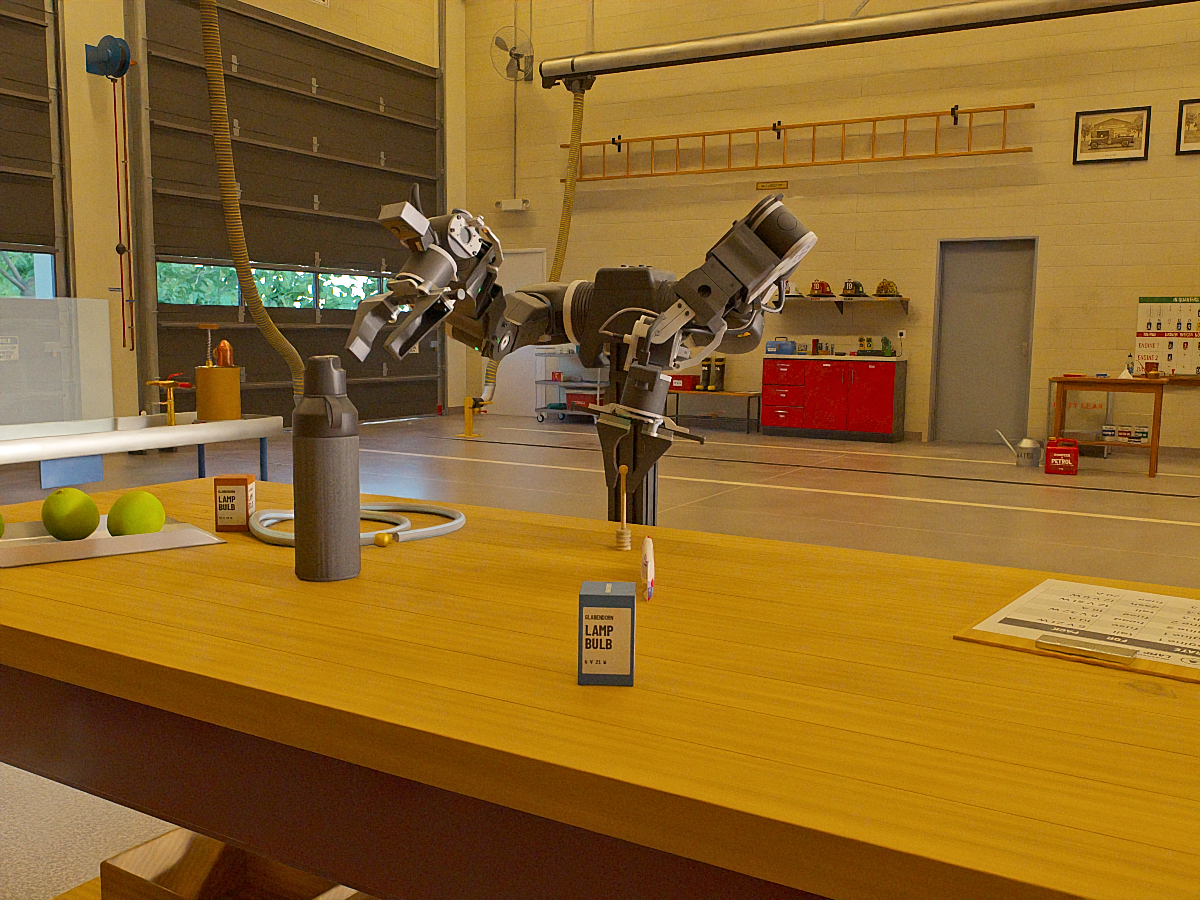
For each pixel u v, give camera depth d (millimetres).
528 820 798
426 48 13241
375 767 786
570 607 1099
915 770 700
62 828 2432
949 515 6796
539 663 913
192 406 10524
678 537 1478
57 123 9119
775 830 629
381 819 874
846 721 787
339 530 1191
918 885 589
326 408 1169
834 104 11574
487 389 11622
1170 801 658
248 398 11124
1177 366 10165
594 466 8994
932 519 6641
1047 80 10506
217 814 976
